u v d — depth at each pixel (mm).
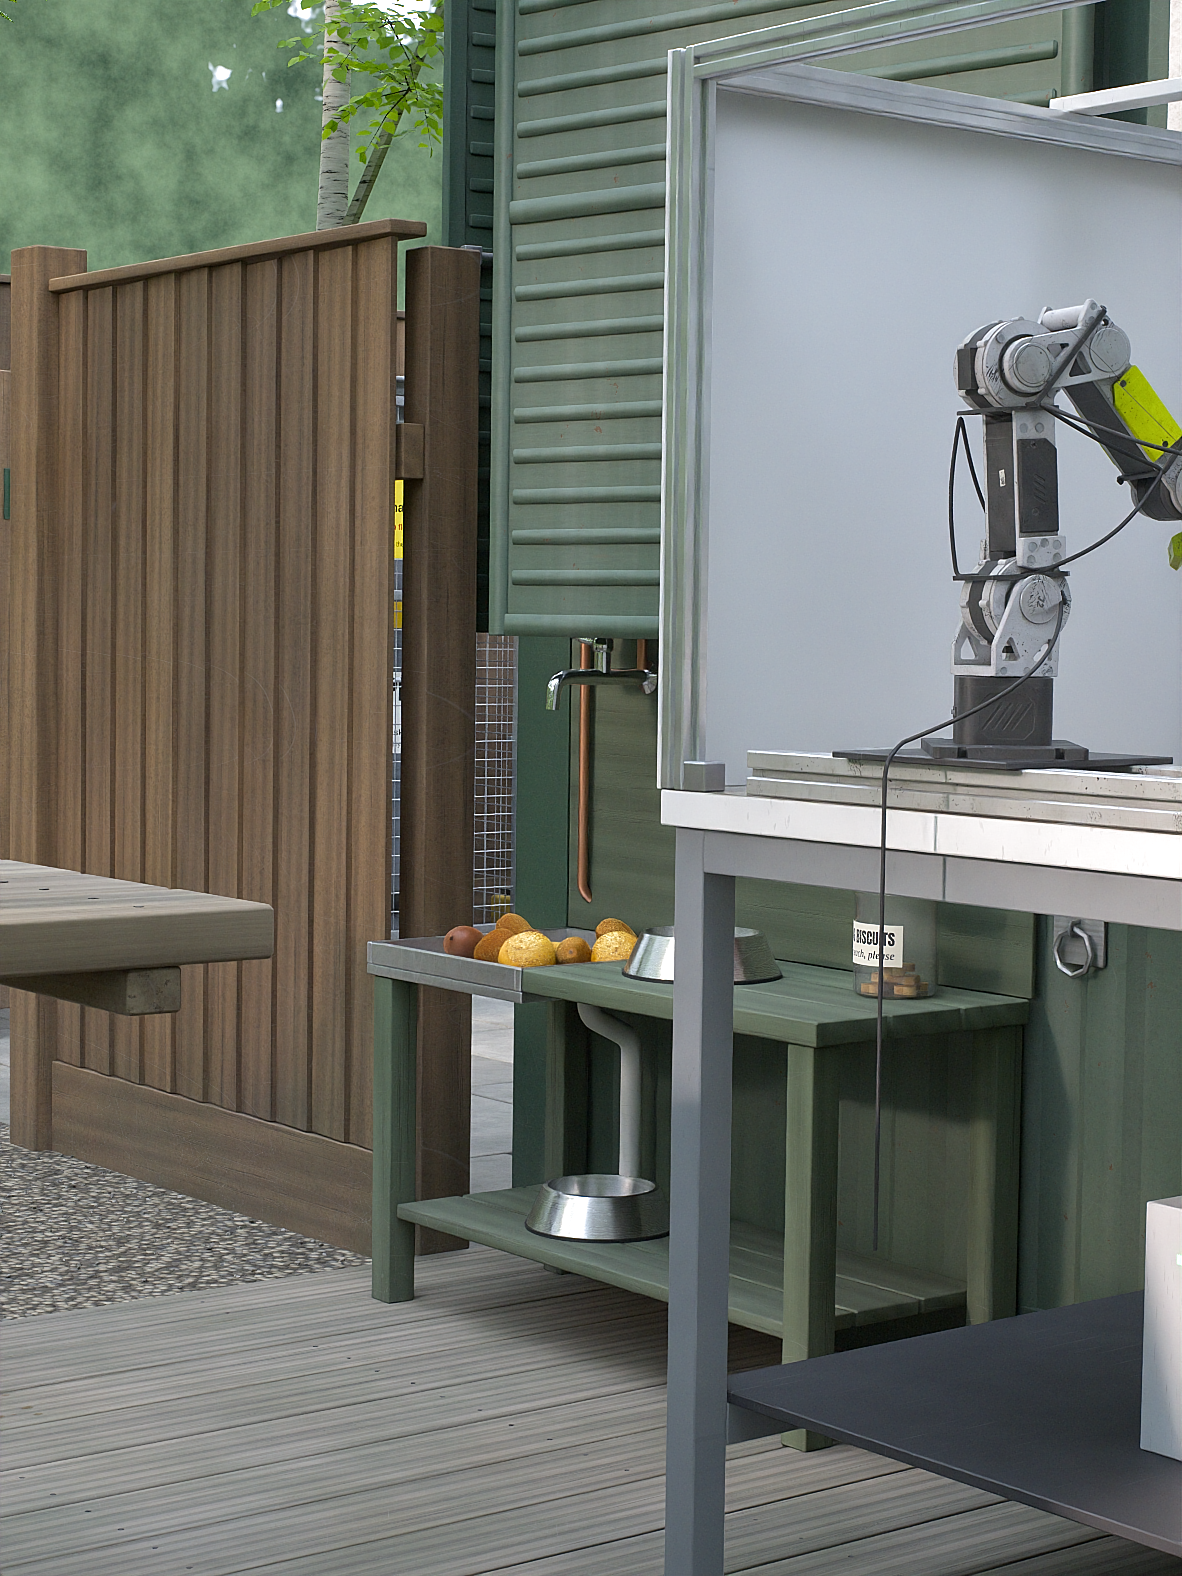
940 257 2822
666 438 2616
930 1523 3006
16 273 4955
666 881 3966
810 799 2494
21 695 4981
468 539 4202
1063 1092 3418
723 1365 2656
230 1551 2886
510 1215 3856
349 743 4224
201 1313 3858
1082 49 3211
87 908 2011
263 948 2051
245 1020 4490
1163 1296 2465
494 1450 3248
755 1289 3452
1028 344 2369
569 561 3812
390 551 4125
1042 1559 2895
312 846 4318
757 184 2668
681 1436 2652
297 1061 4361
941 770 2366
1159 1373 2470
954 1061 3562
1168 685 3072
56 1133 4990
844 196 2738
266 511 4389
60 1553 2874
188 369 4573
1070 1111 3410
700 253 2599
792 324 2705
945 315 2831
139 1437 3278
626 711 4027
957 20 2313
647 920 4002
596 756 4084
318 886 4310
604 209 3736
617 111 3717
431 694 4176
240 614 4459
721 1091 2635
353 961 4241
